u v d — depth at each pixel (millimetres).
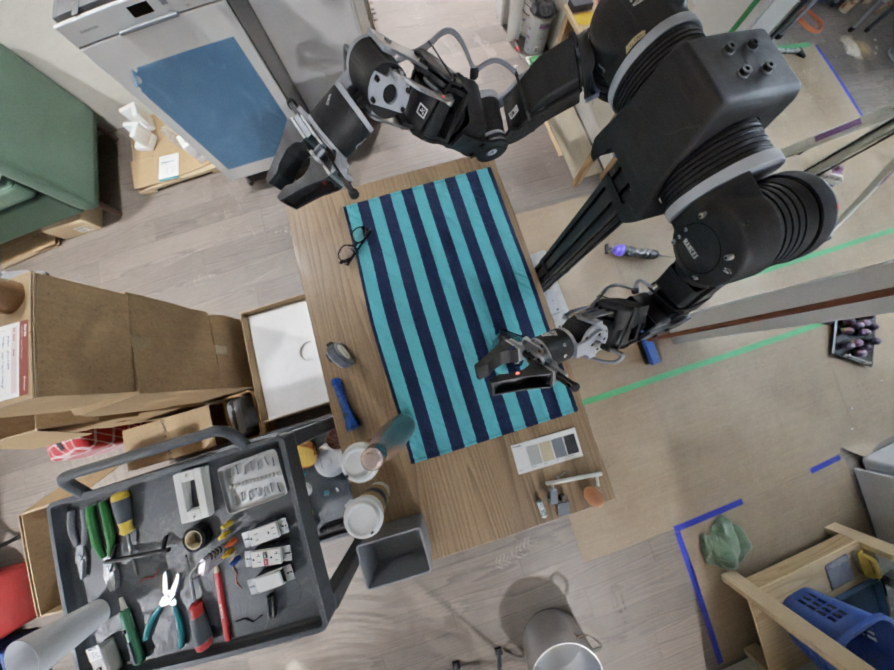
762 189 221
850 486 1322
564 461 629
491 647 1227
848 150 1198
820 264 1492
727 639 1226
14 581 1185
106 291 757
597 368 1406
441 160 1568
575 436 635
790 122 1627
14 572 1195
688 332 1140
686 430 1363
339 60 1251
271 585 472
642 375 1401
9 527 1281
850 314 733
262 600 497
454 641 1231
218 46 877
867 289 684
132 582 499
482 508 615
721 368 1407
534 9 1466
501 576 1271
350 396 648
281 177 309
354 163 1565
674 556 1282
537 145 1584
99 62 800
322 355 661
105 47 772
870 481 1271
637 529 1299
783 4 698
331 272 690
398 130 1596
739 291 1466
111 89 1409
